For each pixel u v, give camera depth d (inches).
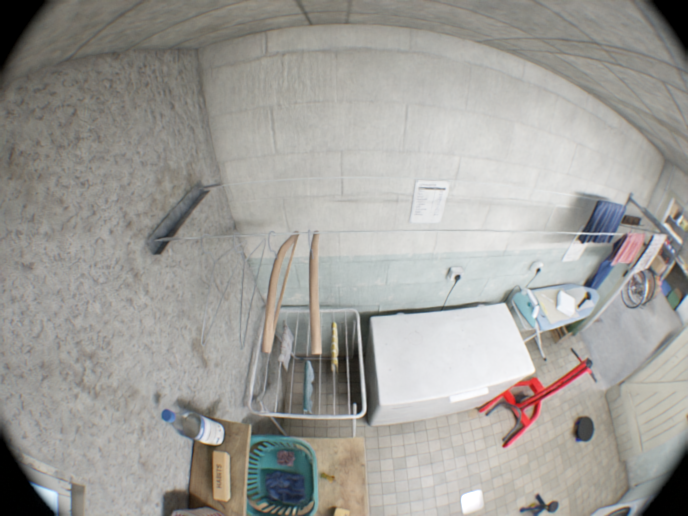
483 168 37.19
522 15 8.88
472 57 24.74
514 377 41.37
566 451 40.43
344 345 75.67
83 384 8.51
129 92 13.18
